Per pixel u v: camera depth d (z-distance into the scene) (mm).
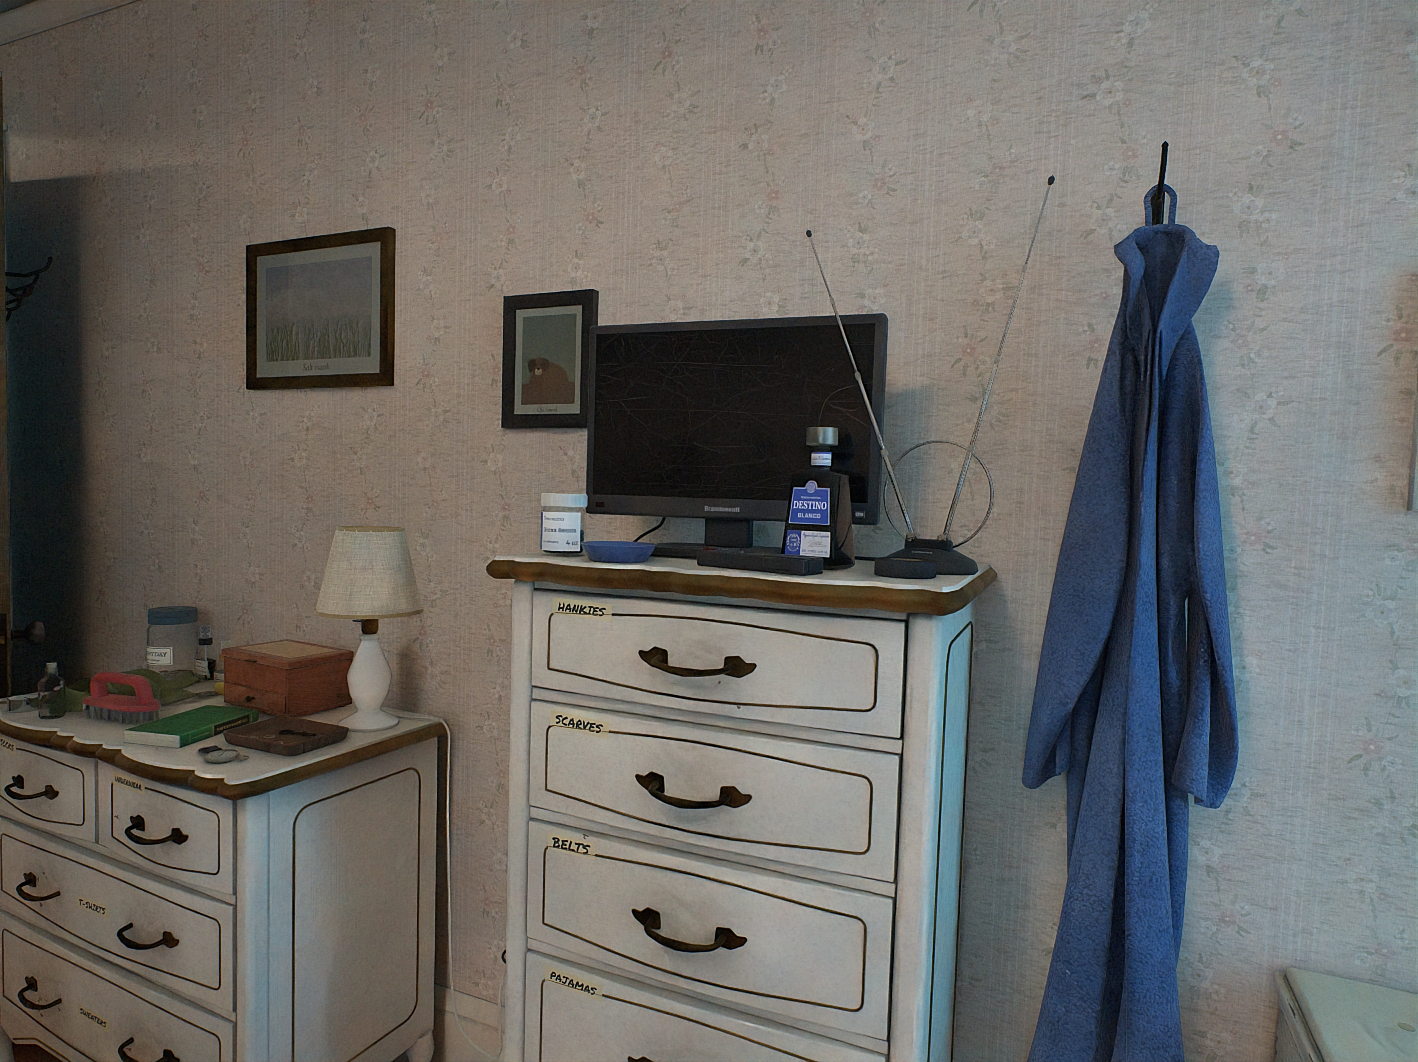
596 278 1527
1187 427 1087
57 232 2167
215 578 1972
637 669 1039
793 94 1365
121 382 2085
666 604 1019
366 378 1734
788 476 1160
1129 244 1086
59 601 2224
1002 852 1278
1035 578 1244
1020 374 1242
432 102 1662
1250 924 1149
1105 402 1098
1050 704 1126
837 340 1129
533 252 1580
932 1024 1027
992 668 1273
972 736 1289
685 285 1456
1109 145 1183
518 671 1125
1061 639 1116
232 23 1880
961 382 1276
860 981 947
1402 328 1058
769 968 984
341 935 1442
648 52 1467
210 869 1311
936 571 1024
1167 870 1053
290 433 1855
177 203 1977
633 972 1059
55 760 1494
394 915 1548
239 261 1900
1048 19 1209
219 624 1973
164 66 1977
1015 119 1231
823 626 945
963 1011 1310
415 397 1708
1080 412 1211
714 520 1223
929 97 1279
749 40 1392
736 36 1401
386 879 1526
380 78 1714
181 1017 1358
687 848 1037
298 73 1805
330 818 1409
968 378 1272
